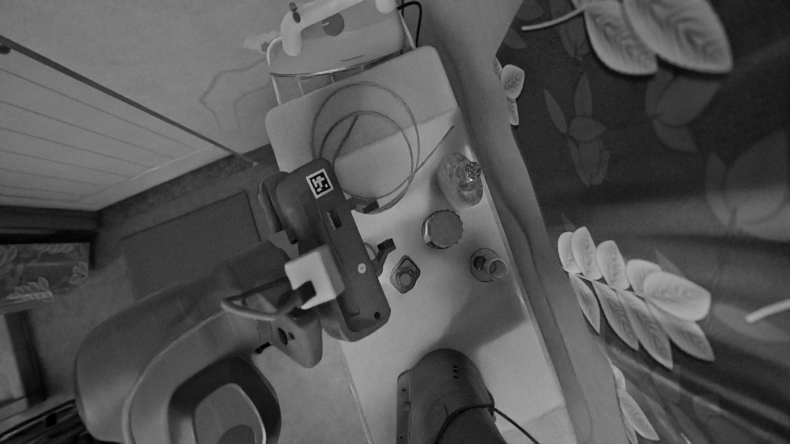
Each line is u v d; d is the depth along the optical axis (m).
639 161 0.229
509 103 0.402
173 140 1.238
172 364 0.275
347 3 0.569
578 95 0.272
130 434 0.248
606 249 0.299
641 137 0.224
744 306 0.192
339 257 0.397
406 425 0.630
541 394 0.643
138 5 0.593
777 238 0.160
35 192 1.191
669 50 0.188
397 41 0.661
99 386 0.252
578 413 0.862
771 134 0.150
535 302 0.898
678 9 0.175
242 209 1.535
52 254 1.295
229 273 0.318
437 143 0.671
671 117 0.199
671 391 0.277
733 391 0.221
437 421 0.457
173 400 0.273
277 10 0.734
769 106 0.149
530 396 0.643
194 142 1.315
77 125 0.954
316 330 0.309
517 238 0.867
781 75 0.142
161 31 0.663
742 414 0.218
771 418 0.200
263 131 1.263
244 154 1.392
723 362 0.226
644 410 0.337
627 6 0.201
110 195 1.443
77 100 0.865
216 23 0.700
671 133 0.200
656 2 0.184
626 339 0.318
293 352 0.330
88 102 0.888
